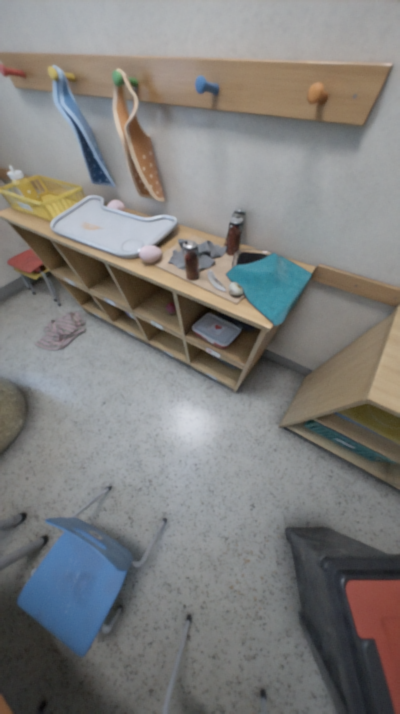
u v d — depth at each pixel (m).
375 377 0.530
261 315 0.595
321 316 0.893
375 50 0.364
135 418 1.195
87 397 1.265
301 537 0.784
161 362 1.396
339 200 0.553
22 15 0.592
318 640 0.658
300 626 0.774
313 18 0.371
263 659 0.734
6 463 1.074
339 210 0.570
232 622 0.780
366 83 0.385
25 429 1.166
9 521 0.873
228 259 0.734
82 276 1.087
